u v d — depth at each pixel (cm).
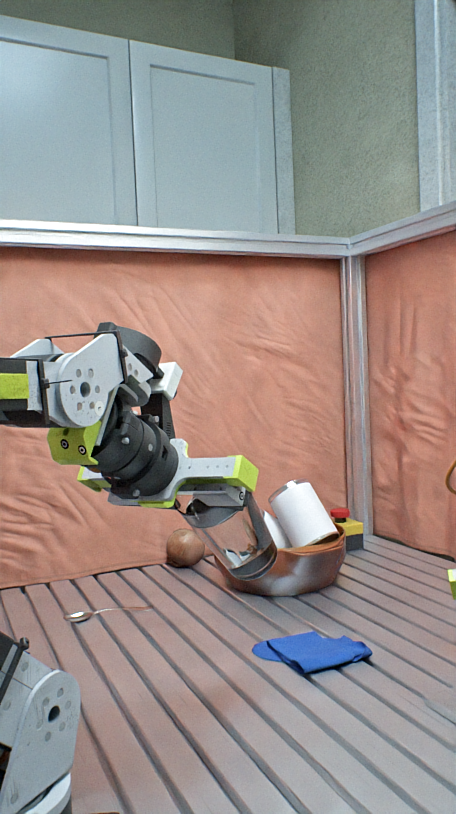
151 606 108.8
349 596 110.5
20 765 43.6
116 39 168.6
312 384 148.0
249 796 59.5
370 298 147.4
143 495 61.3
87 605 111.8
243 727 71.1
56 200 163.7
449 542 131.3
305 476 147.6
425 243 131.4
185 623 101.6
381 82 157.3
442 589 112.2
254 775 62.6
